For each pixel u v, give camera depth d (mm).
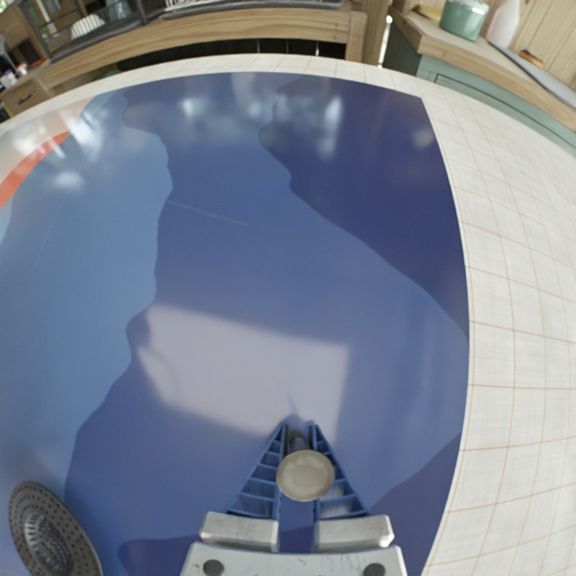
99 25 453
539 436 124
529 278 177
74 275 185
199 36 443
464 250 187
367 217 197
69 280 183
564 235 198
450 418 139
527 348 153
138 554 103
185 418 145
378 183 212
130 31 417
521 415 134
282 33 429
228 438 141
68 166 248
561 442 117
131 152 242
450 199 207
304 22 392
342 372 155
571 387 134
